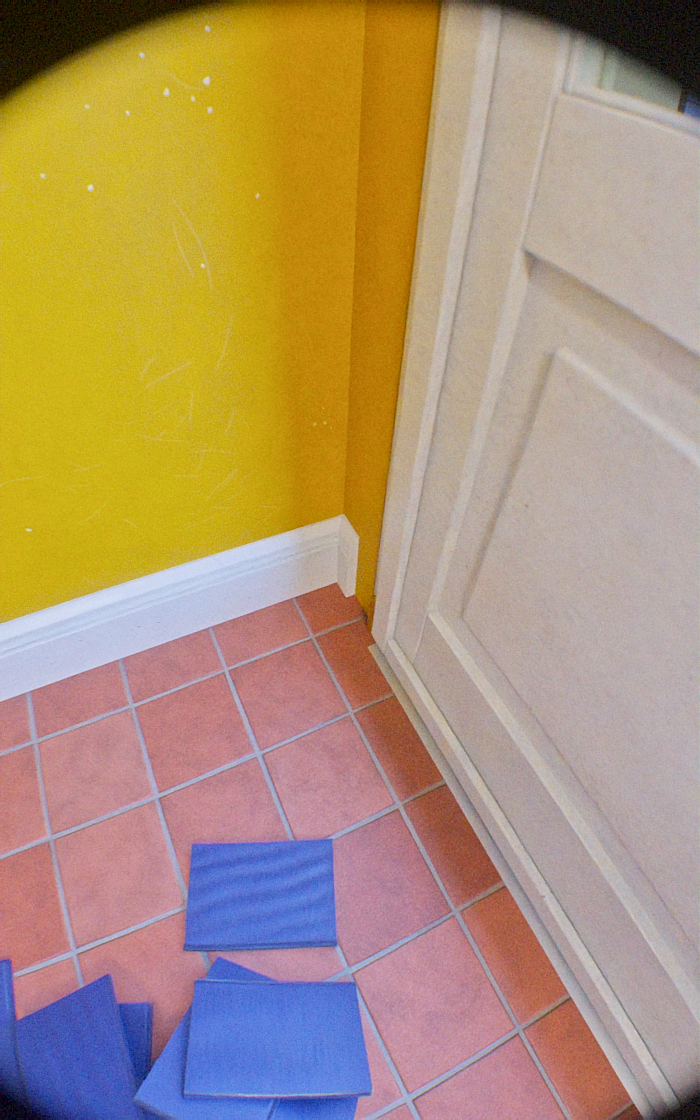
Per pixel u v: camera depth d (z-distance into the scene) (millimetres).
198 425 636
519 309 391
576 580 428
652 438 319
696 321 258
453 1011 587
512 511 475
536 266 362
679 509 318
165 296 508
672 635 354
